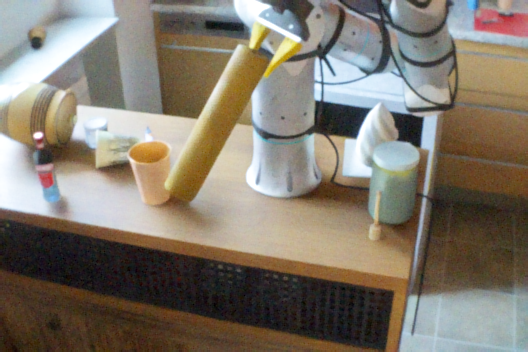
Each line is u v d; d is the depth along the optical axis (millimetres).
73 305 1513
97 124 1548
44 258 1454
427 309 2586
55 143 1550
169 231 1315
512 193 2985
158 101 3217
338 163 1397
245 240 1288
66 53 2363
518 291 2646
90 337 1565
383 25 1162
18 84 1534
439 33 1222
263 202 1389
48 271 1475
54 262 1451
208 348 1457
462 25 2663
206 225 1329
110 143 1469
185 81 3147
